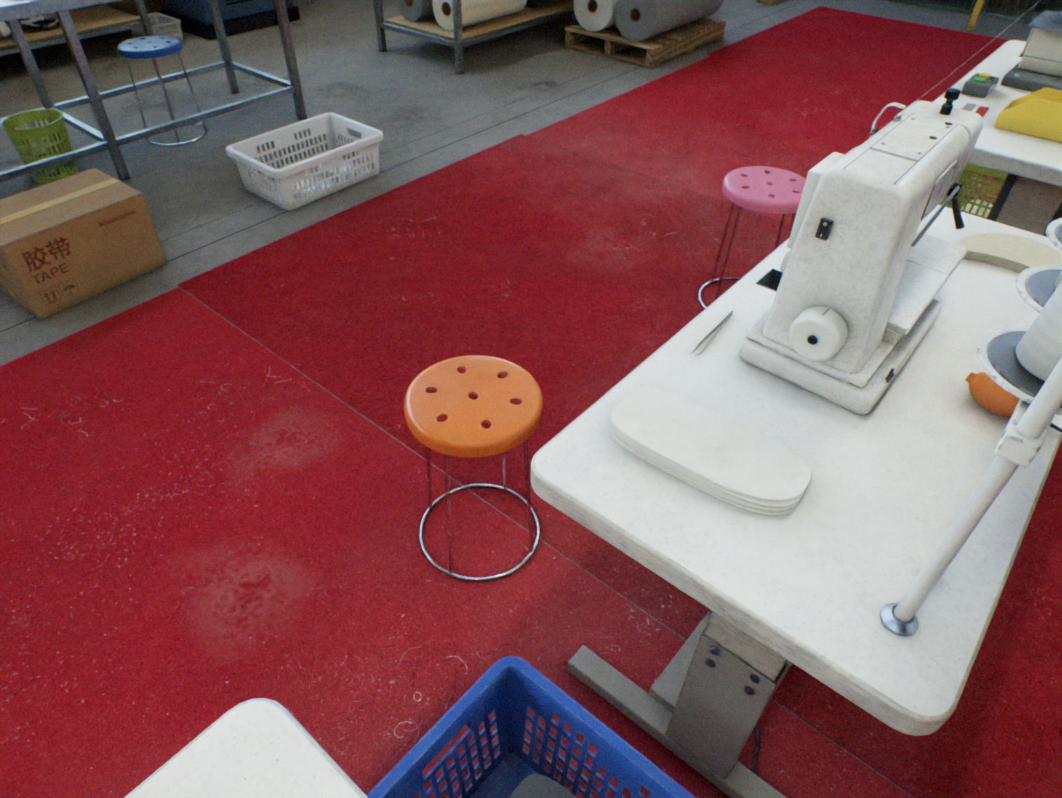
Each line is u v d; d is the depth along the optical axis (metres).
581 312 2.530
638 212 3.111
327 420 2.102
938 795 1.329
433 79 4.461
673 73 4.590
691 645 1.479
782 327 1.028
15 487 1.894
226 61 4.124
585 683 1.480
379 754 1.384
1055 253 1.334
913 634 0.755
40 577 1.682
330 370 2.277
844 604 0.783
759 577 0.809
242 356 2.328
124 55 3.380
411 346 2.374
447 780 1.207
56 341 2.384
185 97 4.200
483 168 3.446
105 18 4.806
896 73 4.657
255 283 2.661
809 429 0.994
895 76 4.608
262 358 2.321
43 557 1.725
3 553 1.733
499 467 1.965
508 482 1.924
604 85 4.398
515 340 2.403
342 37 5.178
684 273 2.733
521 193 3.242
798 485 0.880
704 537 0.852
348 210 3.108
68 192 2.571
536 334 2.429
